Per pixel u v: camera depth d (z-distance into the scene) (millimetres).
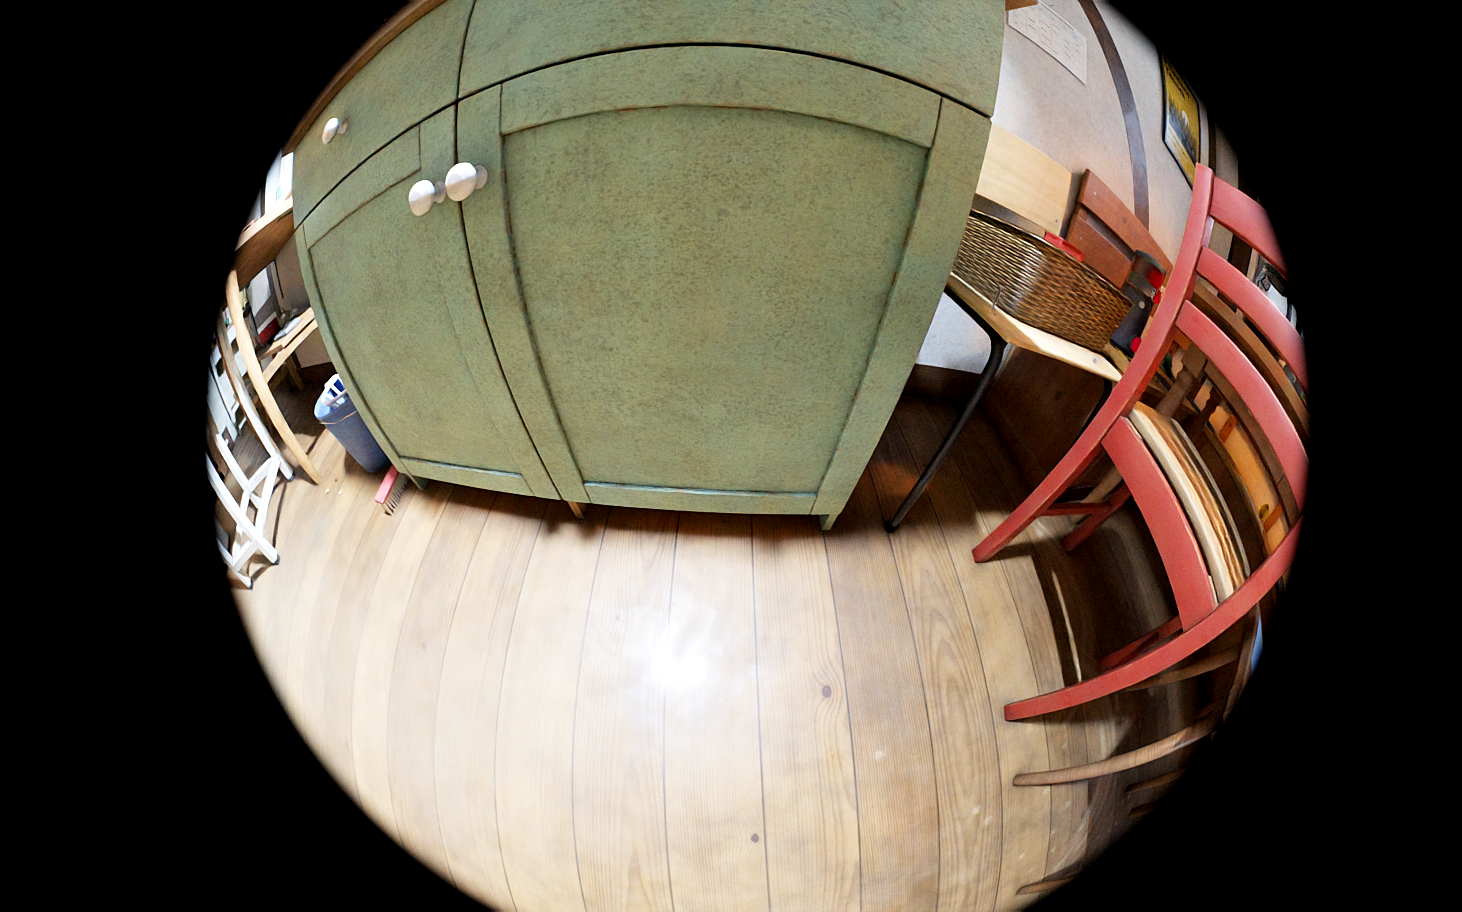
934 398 1005
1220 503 156
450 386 337
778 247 266
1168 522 183
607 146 190
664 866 159
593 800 230
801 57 142
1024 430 807
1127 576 528
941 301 770
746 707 389
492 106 128
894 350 334
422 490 536
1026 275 360
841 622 503
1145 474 237
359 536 385
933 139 185
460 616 382
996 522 676
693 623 480
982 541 586
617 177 211
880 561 594
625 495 497
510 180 190
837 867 170
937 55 124
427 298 246
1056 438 680
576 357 331
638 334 319
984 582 561
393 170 122
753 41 132
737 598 522
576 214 227
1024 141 390
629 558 546
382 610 309
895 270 280
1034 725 312
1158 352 215
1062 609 494
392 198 148
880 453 808
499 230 214
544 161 186
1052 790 176
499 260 235
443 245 206
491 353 305
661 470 468
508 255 234
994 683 399
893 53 131
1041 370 736
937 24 98
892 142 195
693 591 521
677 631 466
